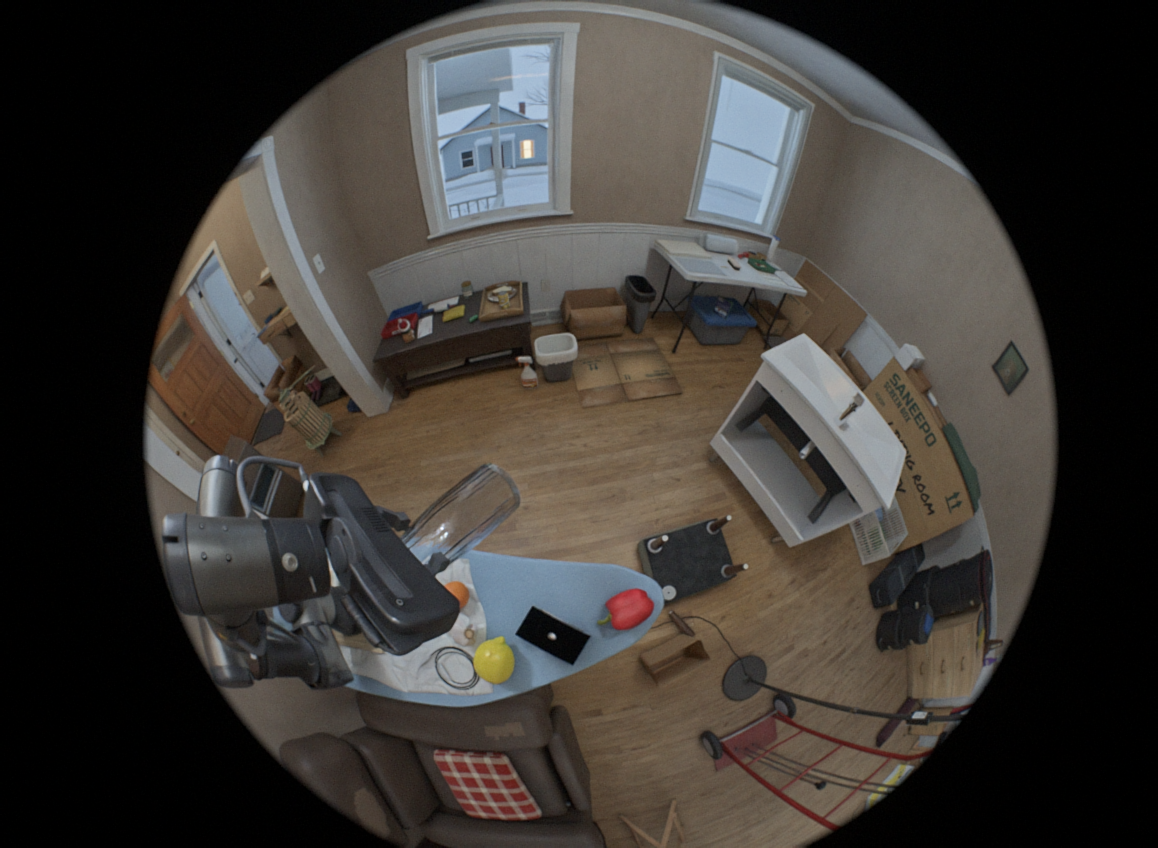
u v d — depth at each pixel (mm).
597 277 2064
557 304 2211
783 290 1649
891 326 1331
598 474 1588
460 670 383
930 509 961
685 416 1833
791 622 1140
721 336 2168
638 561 1348
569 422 1757
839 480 1164
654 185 1417
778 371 923
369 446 1571
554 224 1590
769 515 1306
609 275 2068
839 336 1871
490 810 265
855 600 1153
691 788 589
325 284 899
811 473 1656
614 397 1858
